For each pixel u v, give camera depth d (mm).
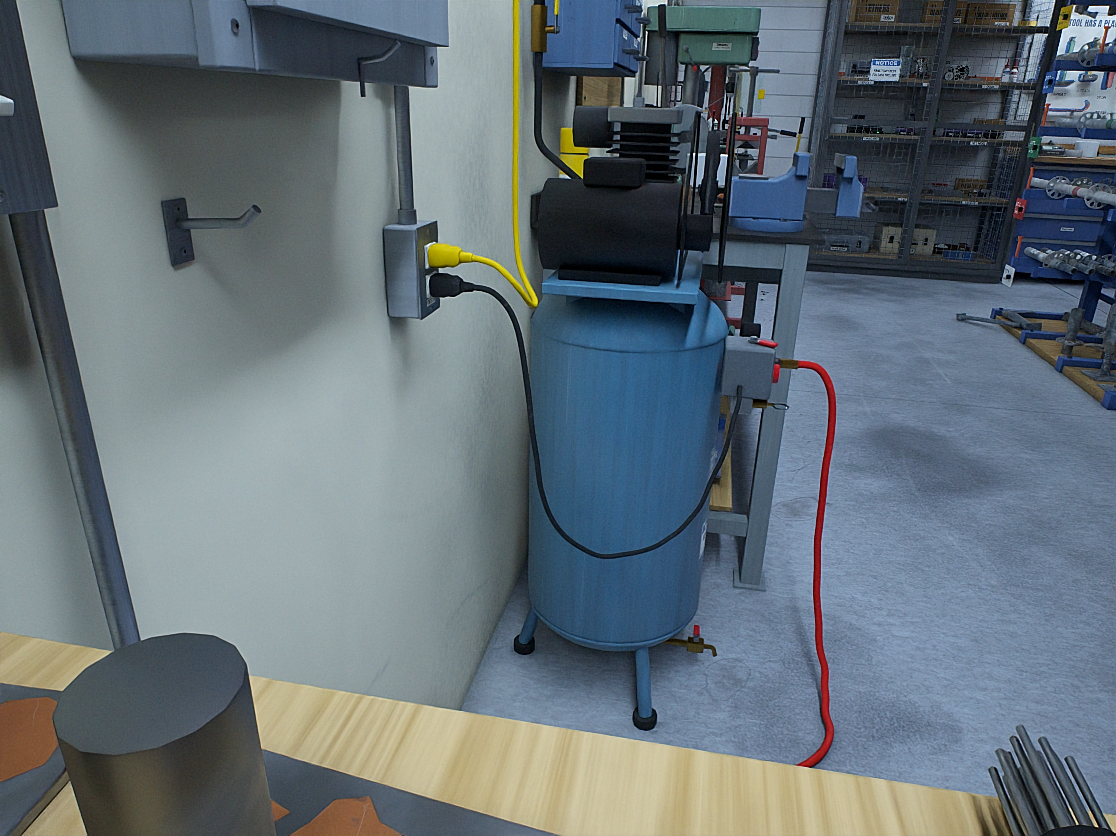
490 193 1375
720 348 1292
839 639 1751
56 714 141
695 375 1259
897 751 1442
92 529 491
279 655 789
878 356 3848
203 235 606
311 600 848
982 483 2528
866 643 1739
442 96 1093
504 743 280
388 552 1060
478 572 1550
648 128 1289
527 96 1566
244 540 706
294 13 491
